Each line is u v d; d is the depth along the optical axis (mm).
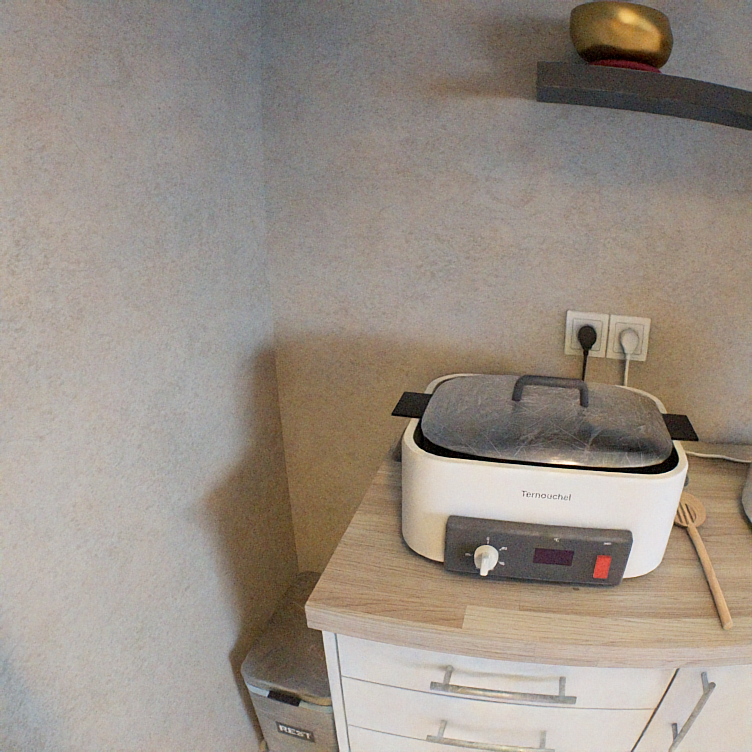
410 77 920
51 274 562
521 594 654
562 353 1026
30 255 523
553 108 871
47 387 572
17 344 519
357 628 638
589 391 773
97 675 638
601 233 927
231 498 1046
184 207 818
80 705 591
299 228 1084
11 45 416
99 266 646
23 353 529
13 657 486
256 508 1155
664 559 681
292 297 1141
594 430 663
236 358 1036
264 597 1207
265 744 1184
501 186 950
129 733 691
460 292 1042
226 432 1016
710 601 586
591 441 643
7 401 508
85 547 640
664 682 597
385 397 1162
